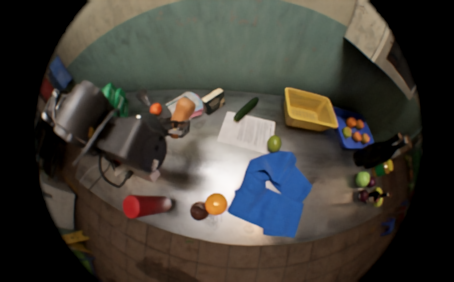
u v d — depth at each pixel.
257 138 0.496
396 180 0.857
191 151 0.473
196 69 0.549
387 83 0.293
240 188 0.380
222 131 0.514
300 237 0.308
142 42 0.394
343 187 0.375
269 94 0.620
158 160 0.149
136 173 0.198
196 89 0.646
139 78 0.600
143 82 0.632
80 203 0.874
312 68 0.446
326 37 0.297
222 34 0.385
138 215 0.189
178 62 0.513
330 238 0.789
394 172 0.950
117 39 0.343
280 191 0.389
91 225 0.764
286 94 0.483
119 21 0.262
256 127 0.521
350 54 0.308
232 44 0.421
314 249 0.765
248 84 0.606
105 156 0.336
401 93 0.249
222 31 0.373
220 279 0.687
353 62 0.332
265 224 0.328
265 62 0.477
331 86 0.499
